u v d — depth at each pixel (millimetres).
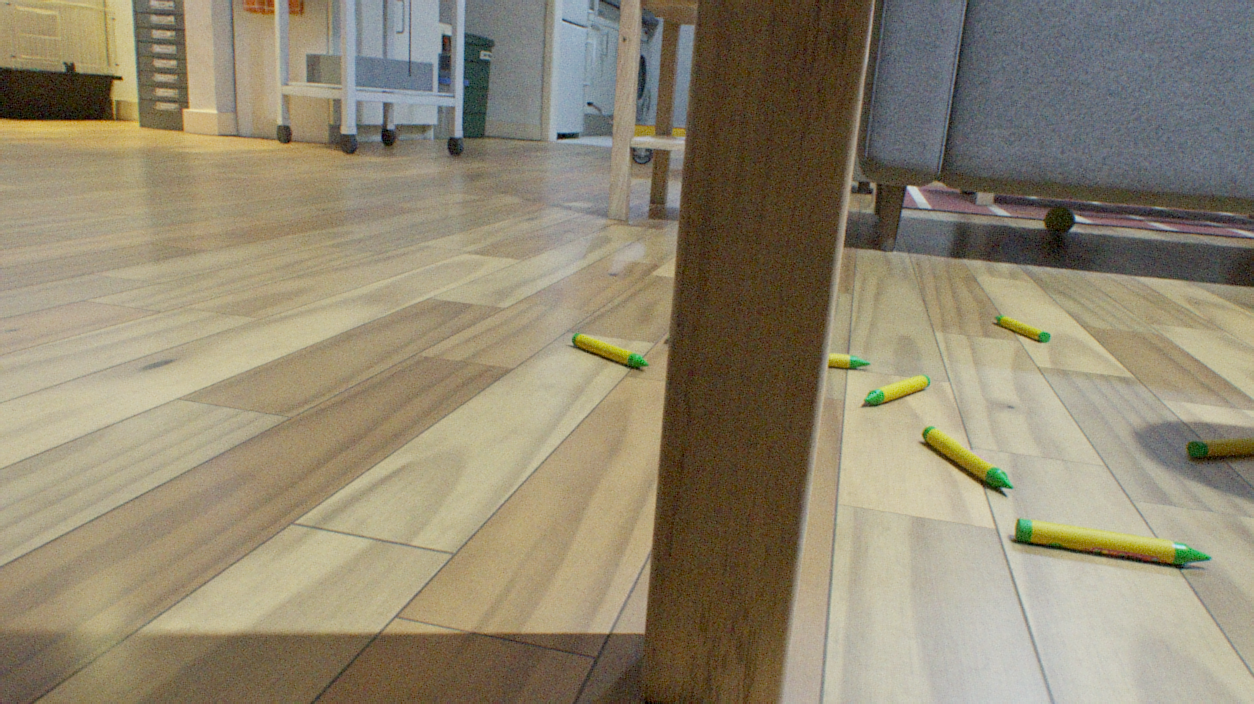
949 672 396
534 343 883
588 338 867
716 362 321
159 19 3632
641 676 359
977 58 1527
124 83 4201
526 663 382
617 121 1828
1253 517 586
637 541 496
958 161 1570
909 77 1551
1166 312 1280
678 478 334
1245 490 632
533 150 4197
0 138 2756
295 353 795
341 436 614
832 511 551
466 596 429
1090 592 474
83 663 361
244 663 368
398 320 934
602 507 535
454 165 2993
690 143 307
